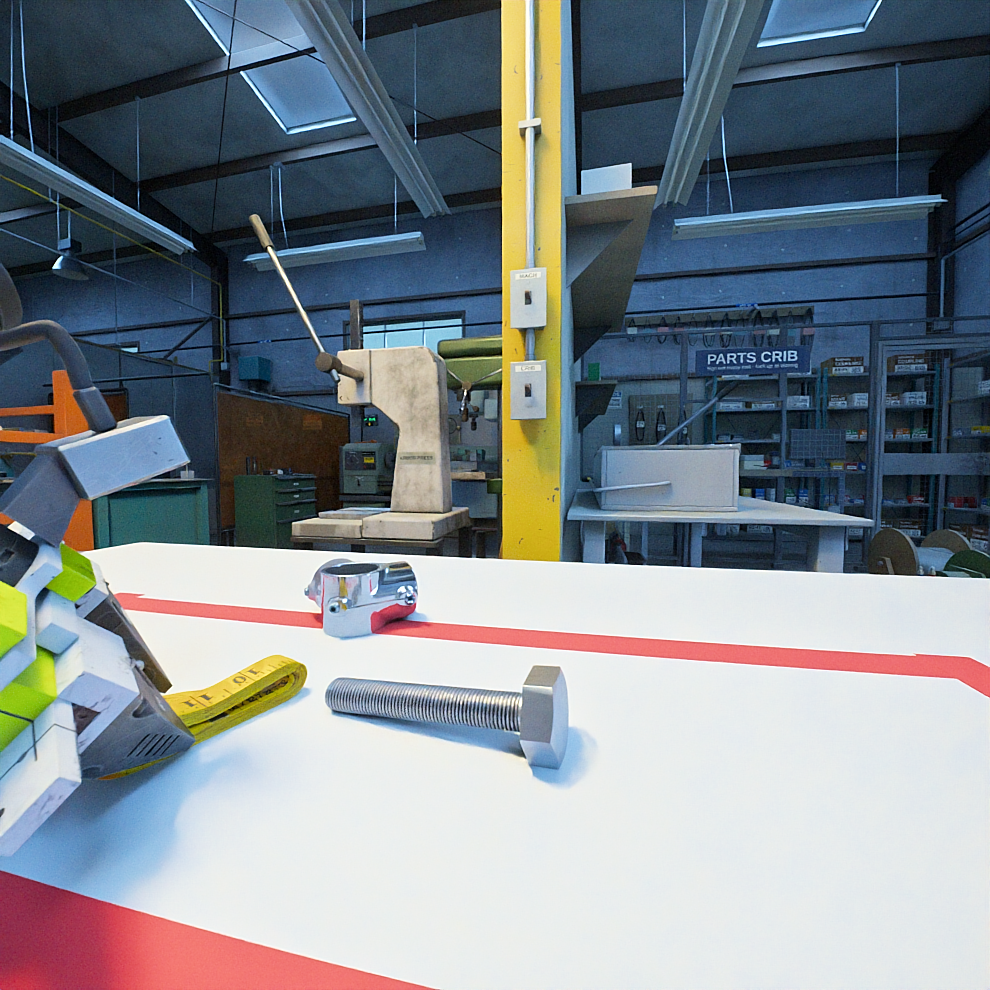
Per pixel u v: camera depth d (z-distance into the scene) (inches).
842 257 216.36
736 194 225.42
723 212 227.27
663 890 5.31
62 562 6.45
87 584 6.68
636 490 42.17
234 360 297.08
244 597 17.77
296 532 52.43
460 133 196.04
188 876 5.47
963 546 103.34
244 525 180.75
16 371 182.54
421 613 15.85
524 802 6.80
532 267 33.83
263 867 5.63
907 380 212.87
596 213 41.73
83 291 324.30
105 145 212.76
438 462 54.10
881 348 148.29
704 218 174.71
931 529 199.37
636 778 7.32
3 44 163.94
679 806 6.68
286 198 249.14
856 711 9.21
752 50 163.10
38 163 146.95
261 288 289.87
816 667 11.30
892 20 149.72
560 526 37.06
